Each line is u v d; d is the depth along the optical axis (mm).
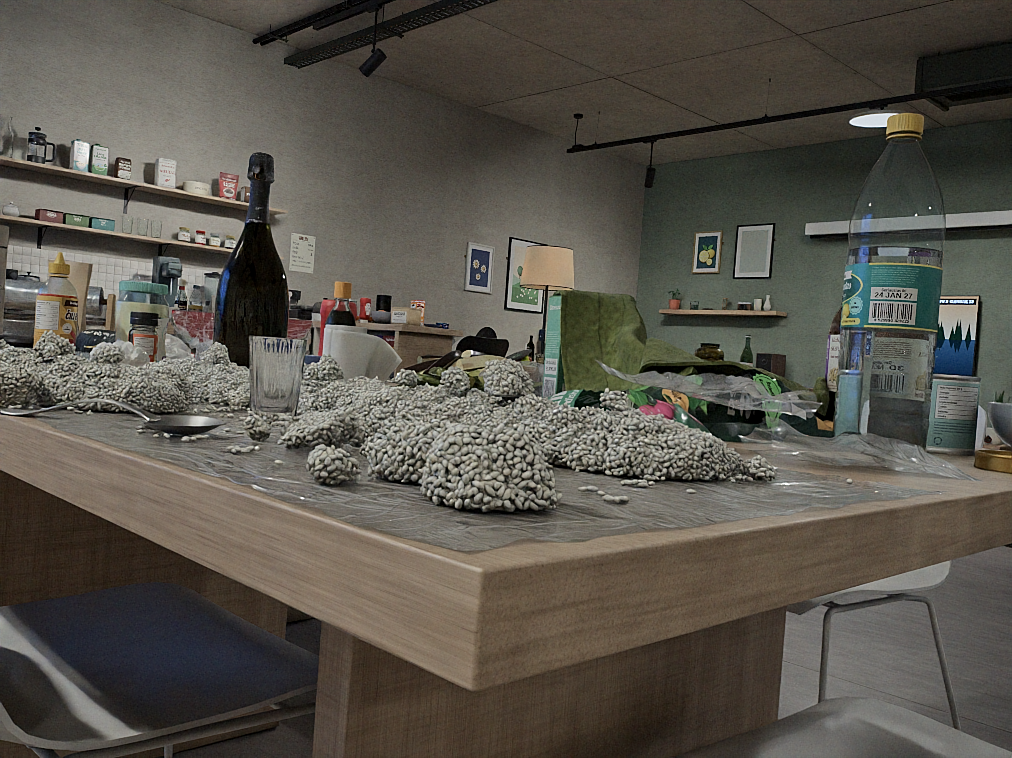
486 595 285
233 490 401
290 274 6703
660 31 5769
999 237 7064
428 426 469
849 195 7951
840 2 5136
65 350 854
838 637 2948
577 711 839
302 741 1882
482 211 7993
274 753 1817
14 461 626
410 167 7408
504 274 8233
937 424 971
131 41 5790
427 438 460
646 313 9496
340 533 339
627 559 334
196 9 5973
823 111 6179
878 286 863
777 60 6140
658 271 9404
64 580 1610
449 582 294
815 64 6163
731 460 593
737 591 391
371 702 670
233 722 929
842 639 2928
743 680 1046
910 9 5163
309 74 6700
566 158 8704
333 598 341
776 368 8138
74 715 889
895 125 885
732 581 387
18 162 5184
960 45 5637
